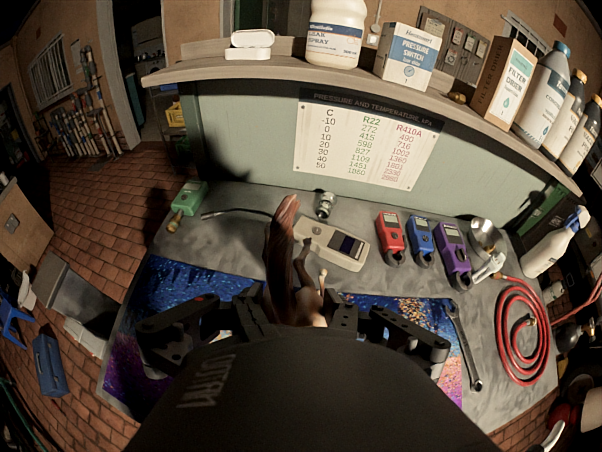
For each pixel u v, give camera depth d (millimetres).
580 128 164
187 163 1731
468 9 690
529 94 201
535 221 1182
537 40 556
